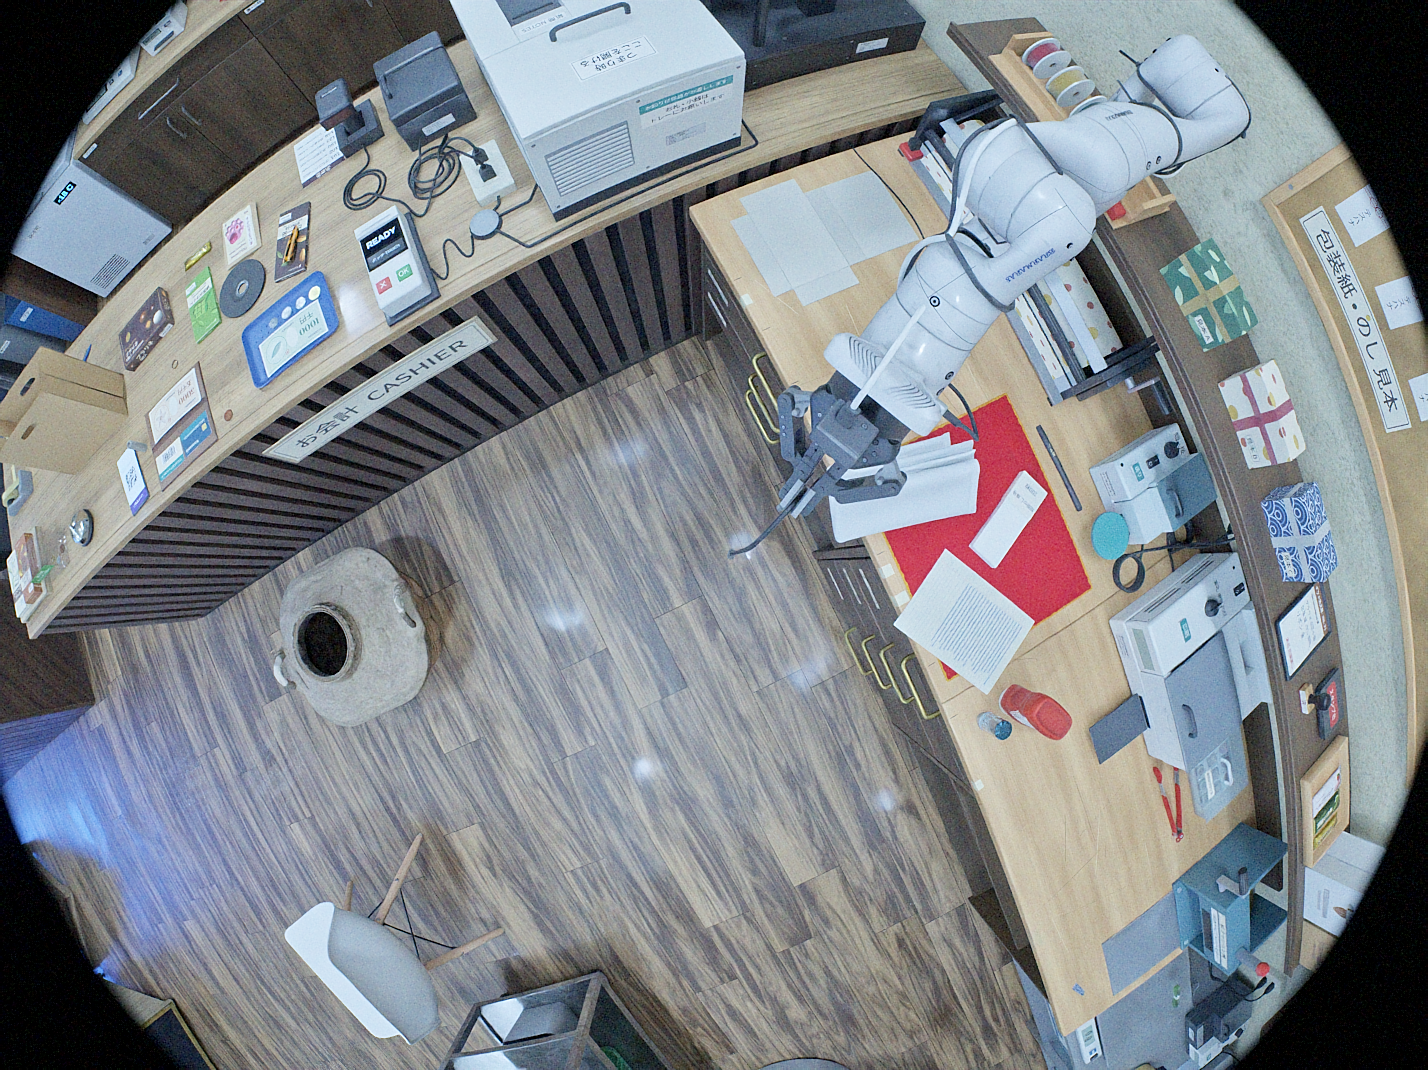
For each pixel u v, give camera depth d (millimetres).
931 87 1068
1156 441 983
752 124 1063
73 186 1291
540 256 1074
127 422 1047
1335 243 474
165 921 1871
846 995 1871
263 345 1045
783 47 968
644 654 1922
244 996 1859
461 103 999
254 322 1038
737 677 1918
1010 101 765
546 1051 1400
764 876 1893
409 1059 1855
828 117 1064
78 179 1288
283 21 1365
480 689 1918
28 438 805
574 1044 1355
